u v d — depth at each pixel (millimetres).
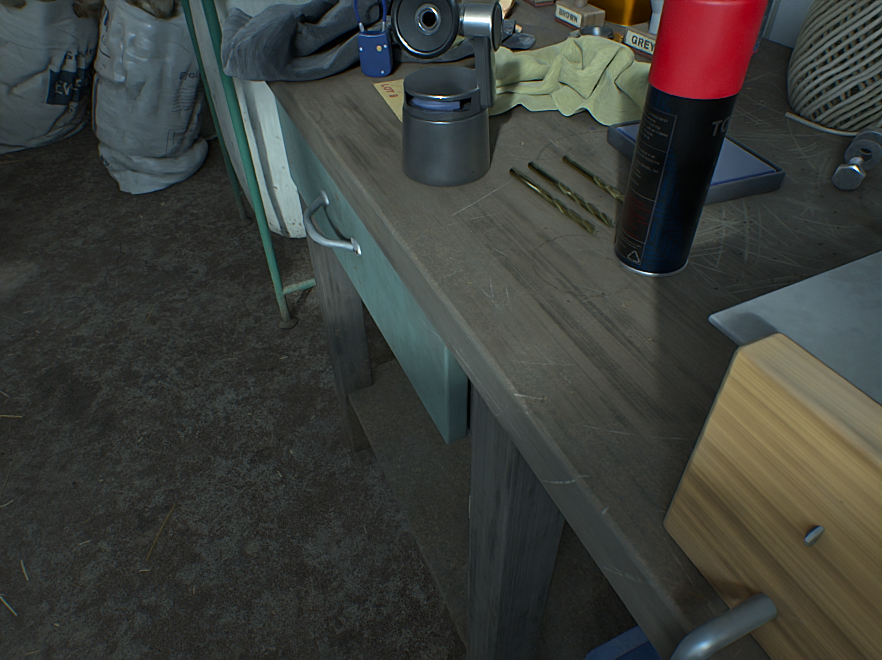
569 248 380
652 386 294
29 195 2058
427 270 367
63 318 1581
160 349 1486
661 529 239
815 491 164
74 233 1877
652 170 319
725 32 267
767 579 191
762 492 182
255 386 1388
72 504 1172
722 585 214
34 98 2150
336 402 1347
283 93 606
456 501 956
